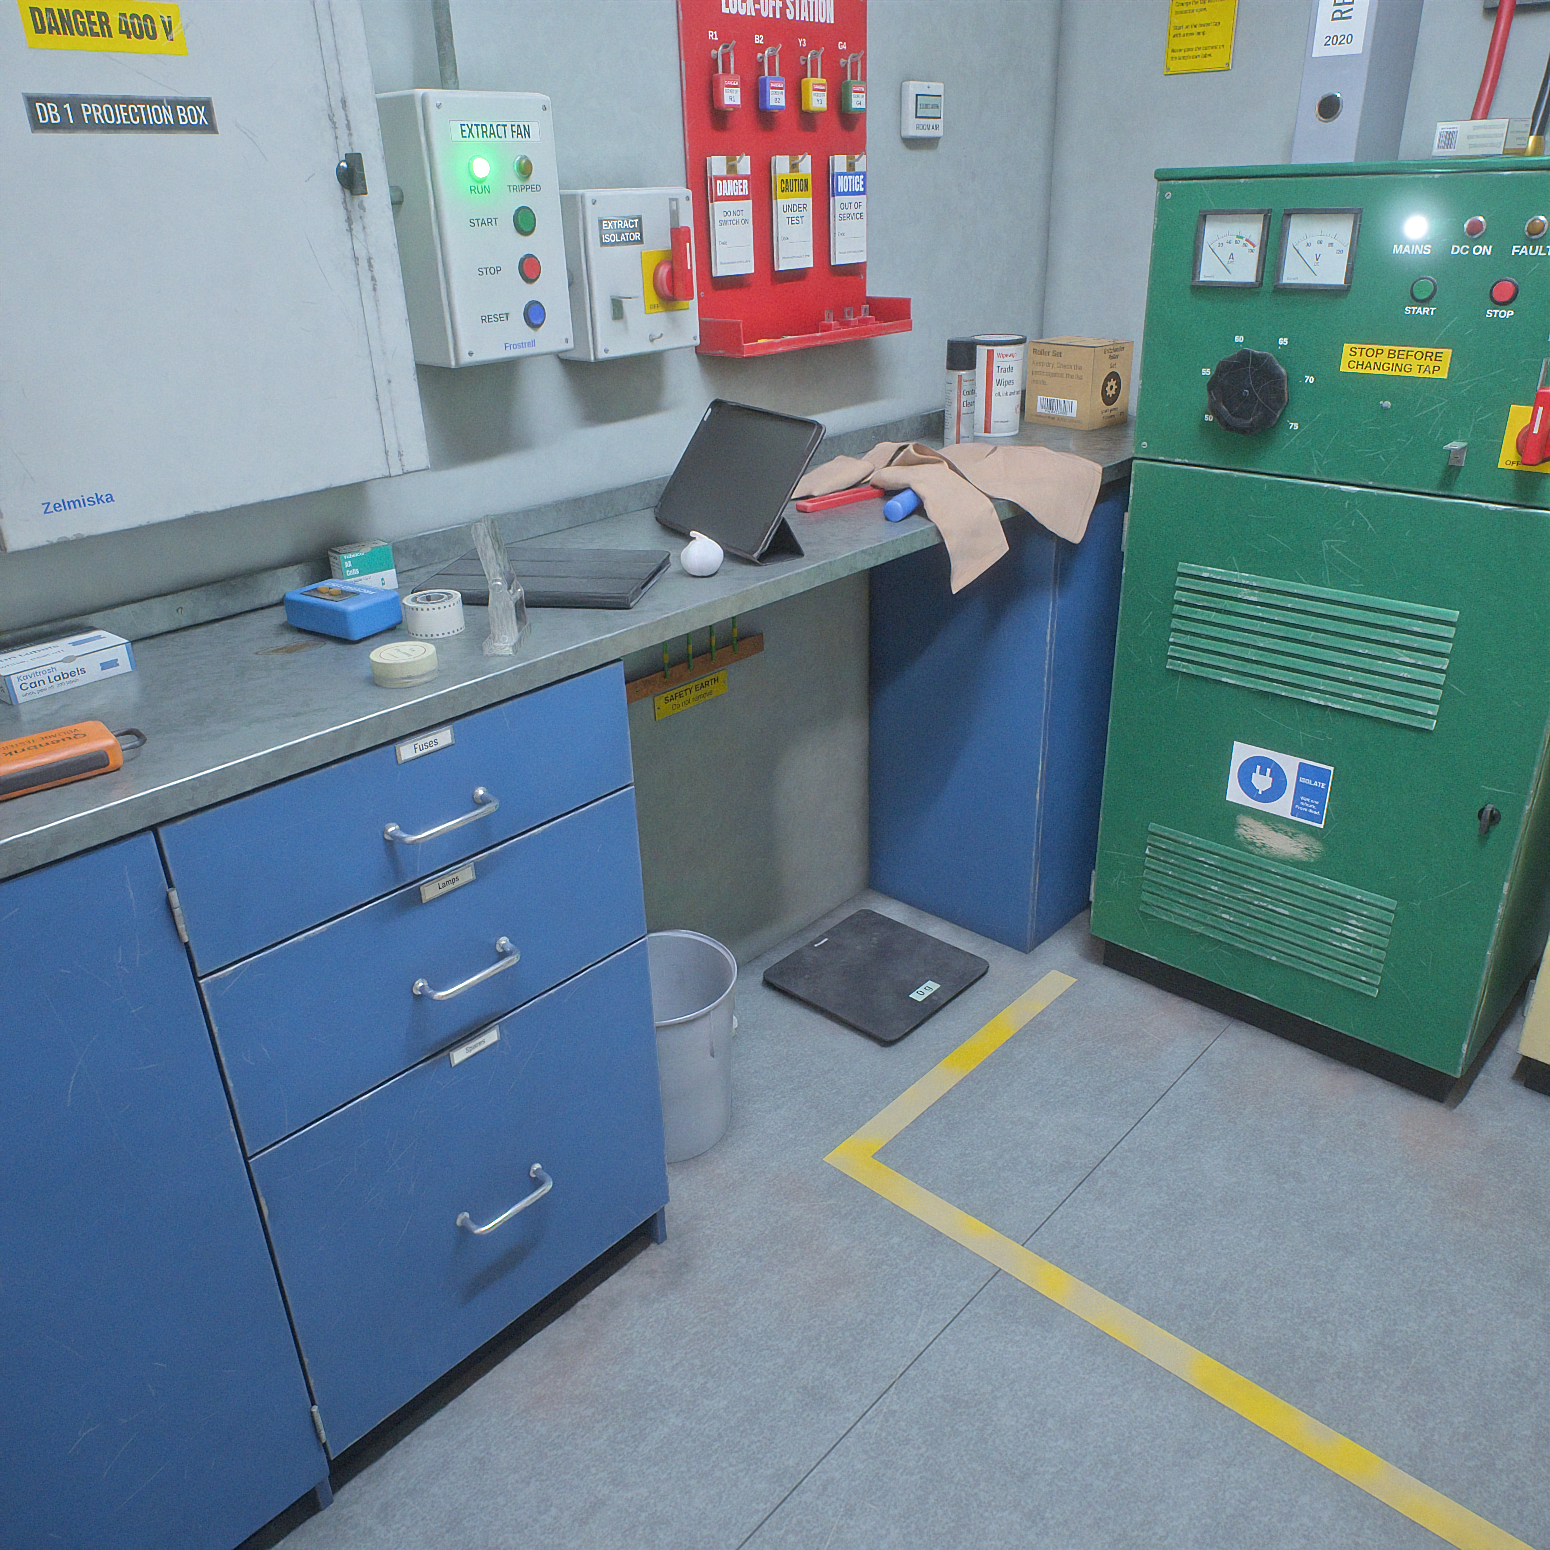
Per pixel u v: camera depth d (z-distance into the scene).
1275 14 1.996
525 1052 1.377
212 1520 1.232
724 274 1.770
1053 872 2.281
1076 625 2.089
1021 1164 1.809
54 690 1.184
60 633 1.264
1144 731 2.003
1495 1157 1.795
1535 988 1.837
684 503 1.654
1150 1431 1.420
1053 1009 2.143
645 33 1.597
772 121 1.786
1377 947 1.856
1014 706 2.125
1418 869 1.774
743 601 1.435
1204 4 2.058
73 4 1.030
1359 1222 1.692
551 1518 1.347
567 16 1.509
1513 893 1.729
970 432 2.116
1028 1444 1.410
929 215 2.106
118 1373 1.109
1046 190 2.335
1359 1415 1.431
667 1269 1.652
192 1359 1.163
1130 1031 2.082
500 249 1.399
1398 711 1.719
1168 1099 1.927
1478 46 1.831
